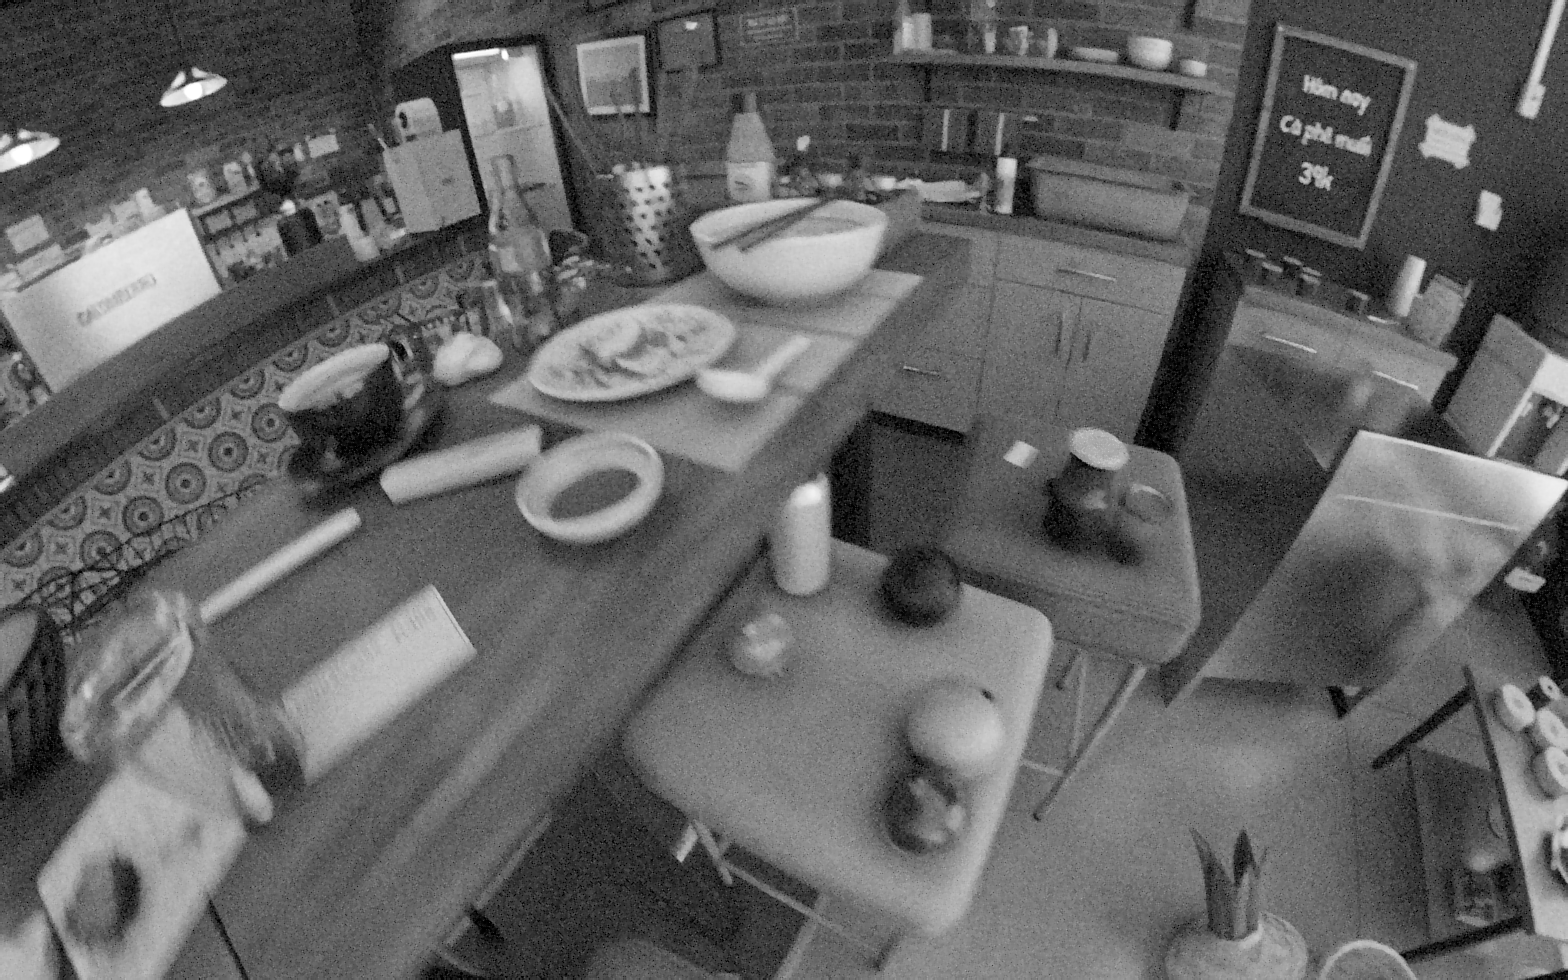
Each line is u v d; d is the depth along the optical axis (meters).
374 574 0.264
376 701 0.202
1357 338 1.069
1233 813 0.964
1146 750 1.123
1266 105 1.096
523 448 0.320
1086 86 1.364
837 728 0.498
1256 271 1.261
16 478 0.775
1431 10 0.662
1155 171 1.417
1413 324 0.994
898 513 1.820
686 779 0.476
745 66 1.830
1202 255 1.488
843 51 1.646
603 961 0.351
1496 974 0.479
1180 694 1.140
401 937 0.156
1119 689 0.724
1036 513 0.704
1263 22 0.967
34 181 1.218
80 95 1.258
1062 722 1.212
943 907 0.378
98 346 0.973
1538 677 0.943
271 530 0.300
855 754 0.477
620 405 0.379
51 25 0.967
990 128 1.549
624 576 0.257
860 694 0.525
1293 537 0.792
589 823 0.415
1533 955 0.407
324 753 0.181
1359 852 0.806
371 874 0.146
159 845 0.134
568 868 1.011
